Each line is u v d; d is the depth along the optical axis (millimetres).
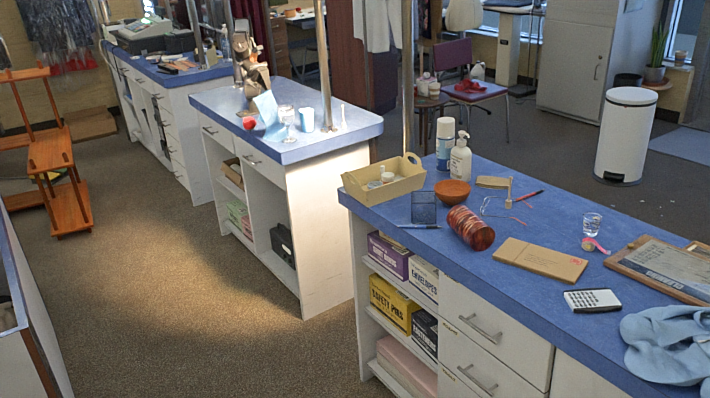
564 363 1320
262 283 3038
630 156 3707
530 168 4115
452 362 1728
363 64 5086
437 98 4186
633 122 3599
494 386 1561
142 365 2538
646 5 4446
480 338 1567
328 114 2427
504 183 1886
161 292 3023
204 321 2784
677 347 1174
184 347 2625
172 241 3492
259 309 2841
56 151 3583
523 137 4649
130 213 3862
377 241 1990
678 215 3409
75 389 2436
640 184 3791
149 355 2593
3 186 4393
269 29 5516
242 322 2759
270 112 2366
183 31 4069
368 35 4446
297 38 6701
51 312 2929
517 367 1471
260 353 2557
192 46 4086
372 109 5259
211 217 3740
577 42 4600
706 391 1044
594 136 4575
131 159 4735
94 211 3921
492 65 6187
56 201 3914
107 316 2869
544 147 4440
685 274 1385
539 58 5643
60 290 3099
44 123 5472
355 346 2560
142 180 4340
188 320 2799
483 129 4866
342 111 2455
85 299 3010
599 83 4550
